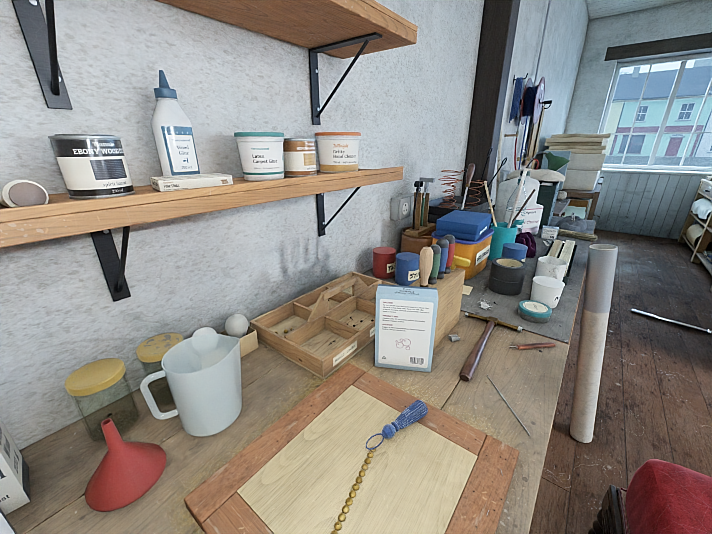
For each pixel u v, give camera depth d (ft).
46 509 1.398
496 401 1.978
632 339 7.364
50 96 1.467
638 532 1.882
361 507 1.337
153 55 1.763
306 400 1.896
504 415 1.875
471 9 4.761
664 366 6.470
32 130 1.462
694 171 14.540
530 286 3.571
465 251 3.605
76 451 1.663
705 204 12.637
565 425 5.120
